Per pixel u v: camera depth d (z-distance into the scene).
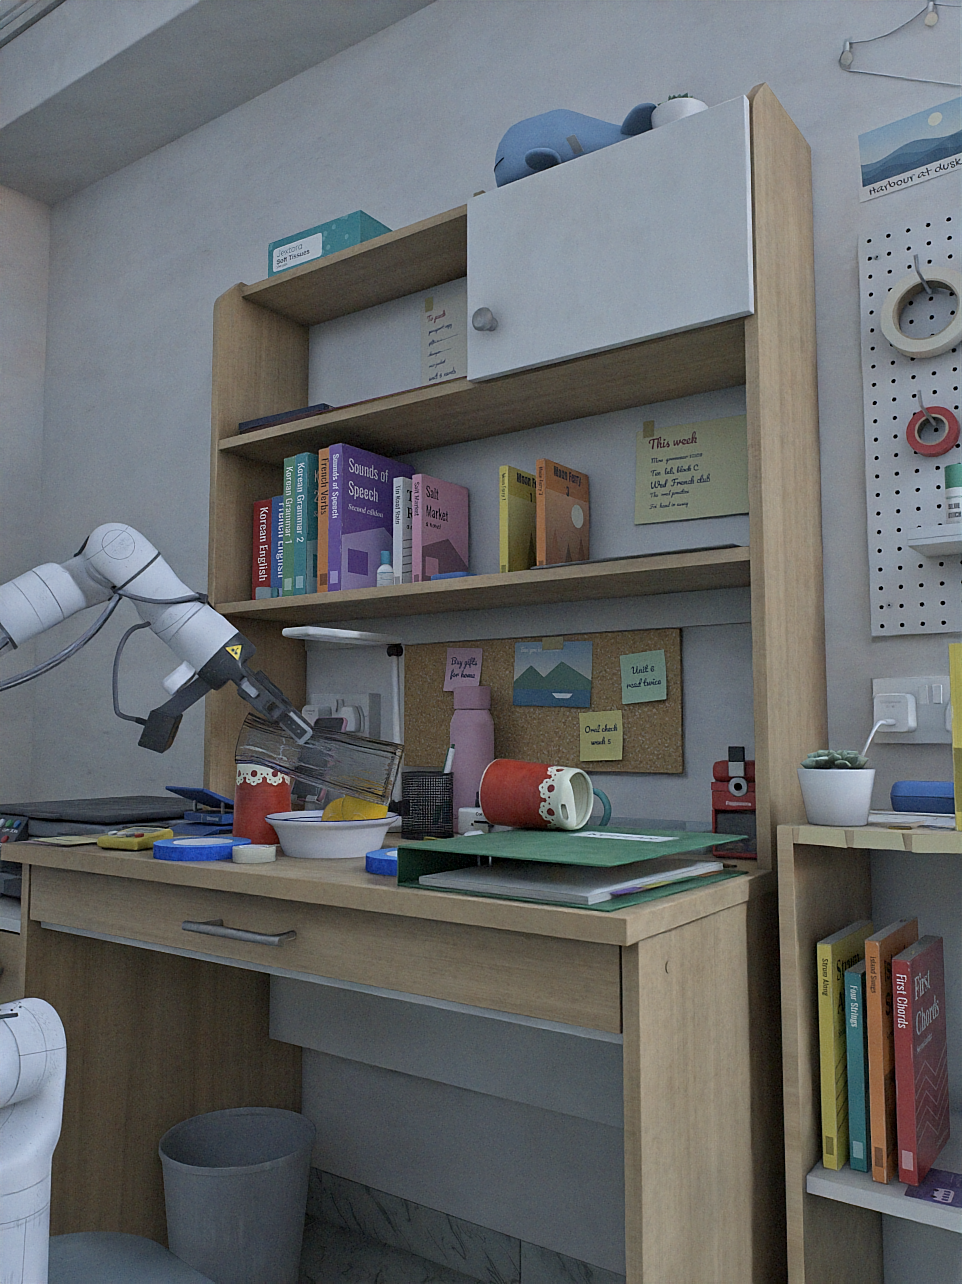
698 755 1.513
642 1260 0.898
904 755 1.344
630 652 1.569
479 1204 1.686
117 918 1.372
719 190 1.269
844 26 1.457
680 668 1.520
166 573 1.241
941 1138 1.146
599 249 1.366
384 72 1.989
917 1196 1.032
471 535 1.768
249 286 1.887
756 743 1.213
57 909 1.455
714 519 1.506
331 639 1.607
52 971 1.523
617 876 1.071
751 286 1.244
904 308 1.361
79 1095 1.549
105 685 2.390
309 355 2.036
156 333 2.366
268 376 1.946
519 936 0.997
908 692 1.314
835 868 1.221
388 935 1.094
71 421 2.548
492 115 1.824
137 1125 1.628
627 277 1.338
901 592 1.339
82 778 2.419
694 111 1.432
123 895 1.368
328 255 1.769
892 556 1.348
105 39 2.096
